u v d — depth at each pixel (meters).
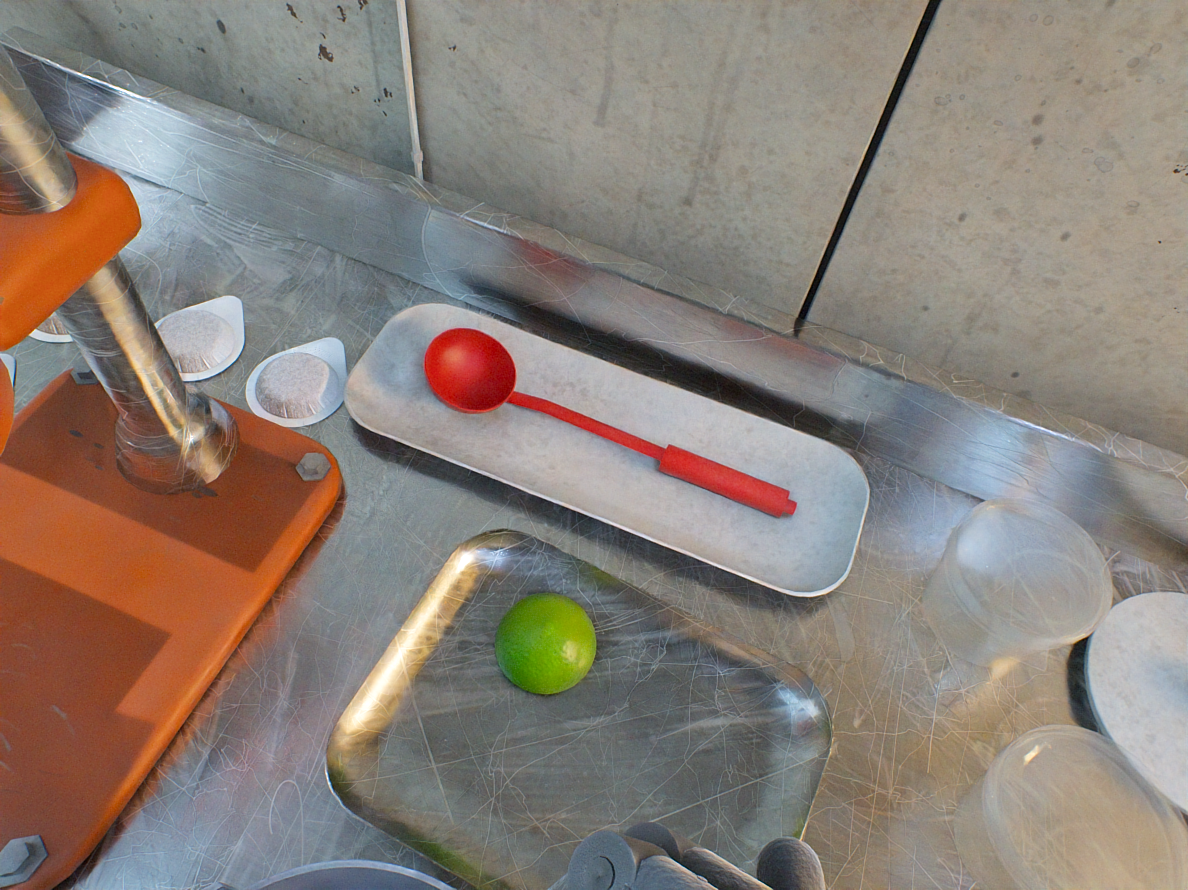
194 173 0.549
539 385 0.511
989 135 0.377
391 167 0.535
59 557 0.415
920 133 0.388
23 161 0.293
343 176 0.497
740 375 0.495
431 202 0.489
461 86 0.467
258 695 0.405
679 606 0.447
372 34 0.463
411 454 0.481
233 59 0.517
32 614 0.400
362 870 0.260
